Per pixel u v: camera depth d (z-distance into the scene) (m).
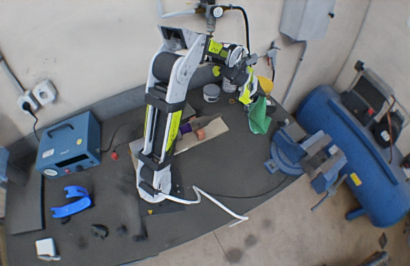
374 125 0.884
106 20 0.431
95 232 0.386
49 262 0.292
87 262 0.331
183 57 0.267
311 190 1.258
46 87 0.430
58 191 0.473
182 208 0.454
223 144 0.611
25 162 0.536
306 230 1.042
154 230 0.424
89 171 0.538
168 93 0.279
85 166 0.526
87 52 0.475
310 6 0.546
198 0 0.516
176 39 0.316
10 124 0.438
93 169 0.544
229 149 0.597
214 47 0.332
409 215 0.759
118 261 0.352
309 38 0.711
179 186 0.498
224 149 0.597
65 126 0.537
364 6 0.855
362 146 0.871
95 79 0.565
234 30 0.680
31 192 0.428
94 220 0.426
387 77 1.005
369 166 0.803
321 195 1.214
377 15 0.820
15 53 0.304
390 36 0.790
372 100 0.768
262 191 0.494
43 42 0.354
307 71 1.227
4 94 0.352
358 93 0.876
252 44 0.784
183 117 0.688
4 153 0.344
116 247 0.380
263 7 0.633
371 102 0.780
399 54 0.769
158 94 0.291
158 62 0.272
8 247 0.254
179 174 0.523
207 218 0.449
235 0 0.565
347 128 0.979
